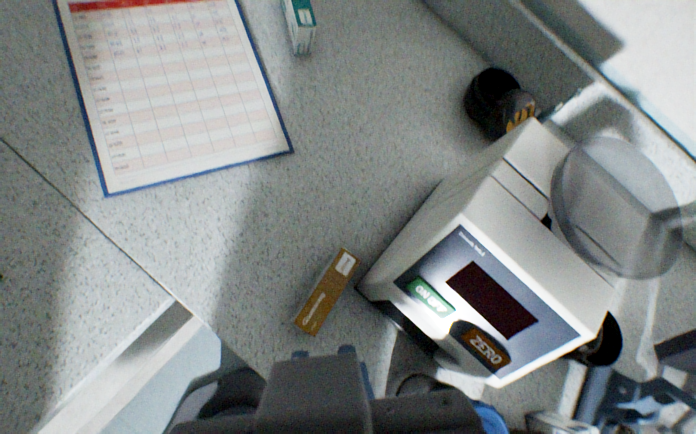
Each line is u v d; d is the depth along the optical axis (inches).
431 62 20.90
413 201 18.12
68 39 15.75
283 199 16.44
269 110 17.26
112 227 14.35
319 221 16.59
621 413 17.27
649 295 20.31
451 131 19.91
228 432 4.61
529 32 19.21
